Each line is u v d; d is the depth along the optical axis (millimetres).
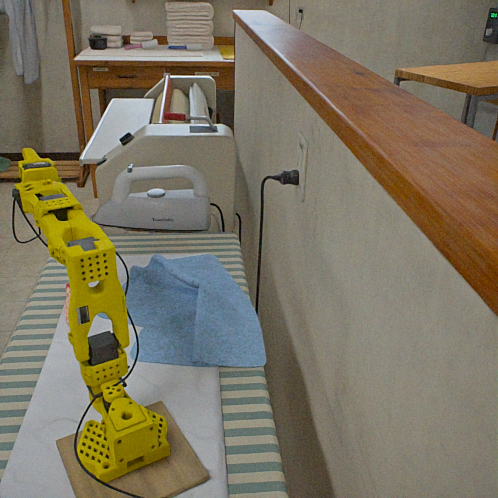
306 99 890
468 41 4120
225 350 831
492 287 350
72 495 606
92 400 631
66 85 3977
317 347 908
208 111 2157
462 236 388
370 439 642
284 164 1183
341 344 759
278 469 650
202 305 895
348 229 711
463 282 412
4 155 4161
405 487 537
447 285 438
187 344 848
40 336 867
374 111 707
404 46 4090
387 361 579
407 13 3984
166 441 645
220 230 1268
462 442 419
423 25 4034
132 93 4049
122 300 618
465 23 4057
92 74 3274
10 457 652
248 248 1989
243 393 762
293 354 1131
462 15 4029
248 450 673
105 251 582
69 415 713
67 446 656
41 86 3963
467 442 412
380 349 600
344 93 804
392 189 520
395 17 3988
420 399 496
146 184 1531
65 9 3497
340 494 784
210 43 3673
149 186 1534
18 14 3422
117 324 628
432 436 473
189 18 3591
